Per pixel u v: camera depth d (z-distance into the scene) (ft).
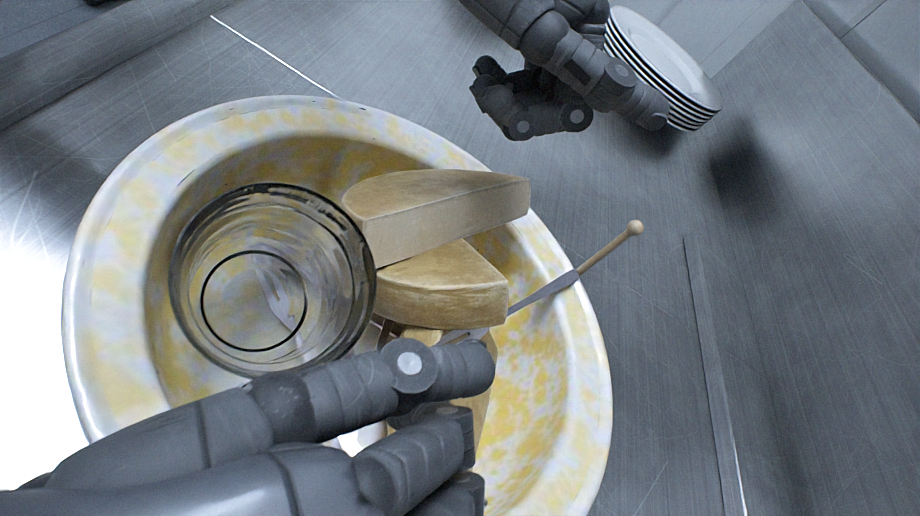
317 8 1.702
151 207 0.742
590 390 0.998
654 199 2.236
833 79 2.397
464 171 1.130
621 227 1.926
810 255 1.981
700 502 1.298
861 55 2.431
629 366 1.467
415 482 0.379
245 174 0.974
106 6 5.149
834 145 2.172
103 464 0.293
